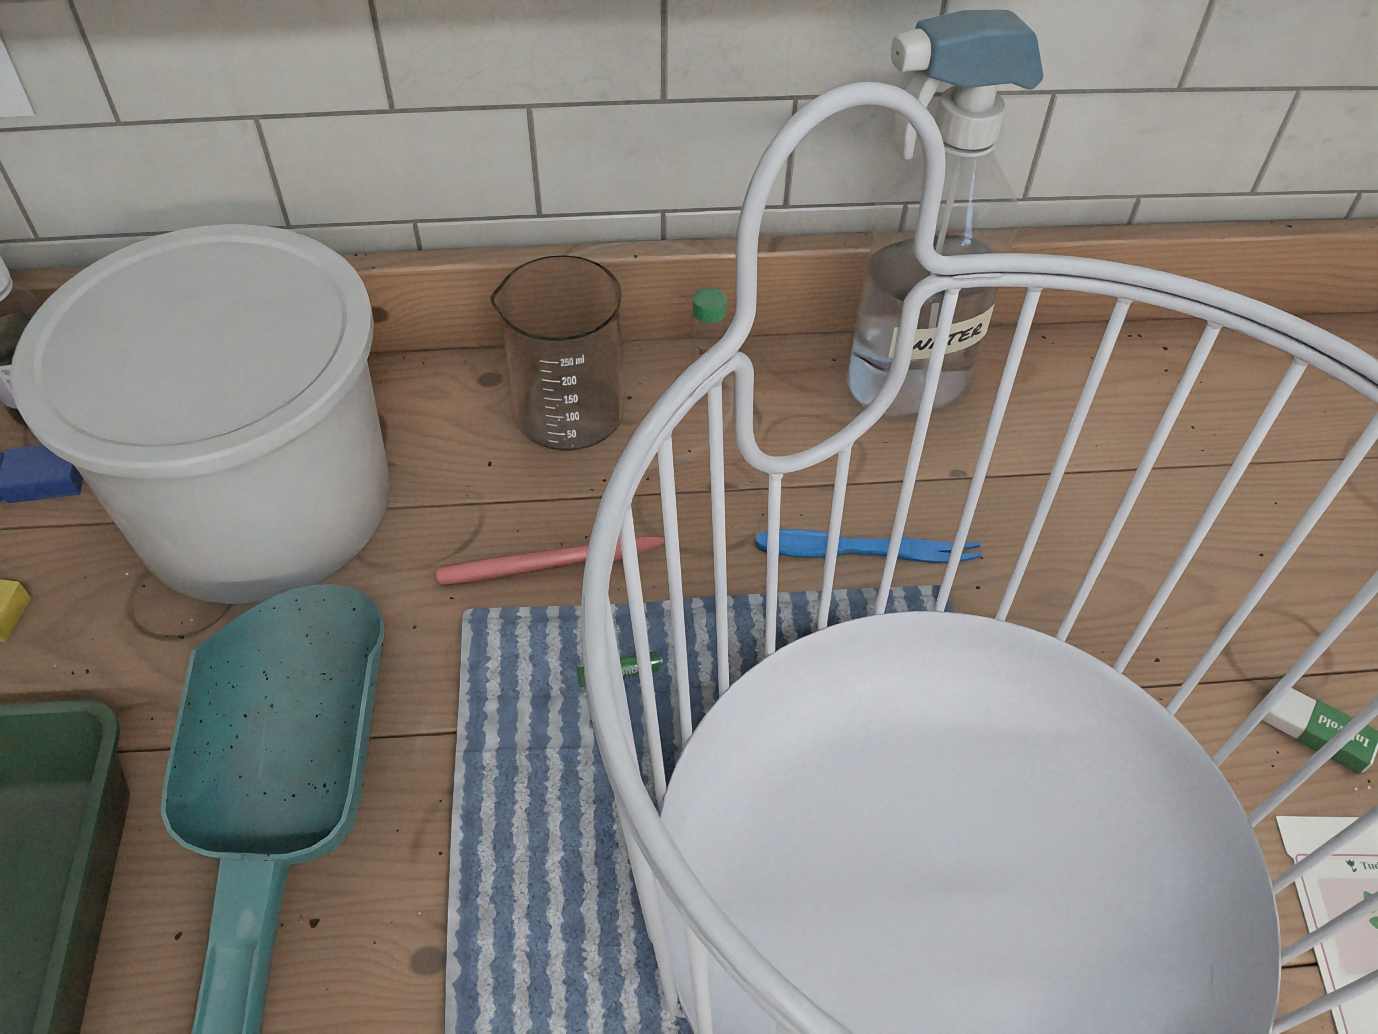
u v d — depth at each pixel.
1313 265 0.759
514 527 0.670
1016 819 0.552
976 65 0.555
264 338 0.575
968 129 0.581
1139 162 0.709
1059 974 0.507
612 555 0.338
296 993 0.507
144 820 0.555
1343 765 0.582
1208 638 0.630
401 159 0.667
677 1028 0.497
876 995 0.500
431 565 0.652
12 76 0.604
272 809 0.556
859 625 0.566
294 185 0.675
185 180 0.666
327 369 0.559
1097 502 0.688
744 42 0.627
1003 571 0.656
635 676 0.605
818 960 0.509
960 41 0.541
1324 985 0.513
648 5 0.606
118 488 0.552
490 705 0.593
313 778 0.563
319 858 0.546
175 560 0.600
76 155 0.646
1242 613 0.473
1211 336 0.414
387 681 0.606
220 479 0.546
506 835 0.550
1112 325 0.427
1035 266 0.411
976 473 0.495
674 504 0.400
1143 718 0.548
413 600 0.638
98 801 0.498
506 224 0.709
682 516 0.677
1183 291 0.406
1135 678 0.613
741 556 0.660
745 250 0.359
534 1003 0.502
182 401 0.547
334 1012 0.502
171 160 0.655
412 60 0.620
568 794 0.564
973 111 0.579
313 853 0.503
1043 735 0.576
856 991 0.501
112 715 0.524
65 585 0.640
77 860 0.481
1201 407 0.739
